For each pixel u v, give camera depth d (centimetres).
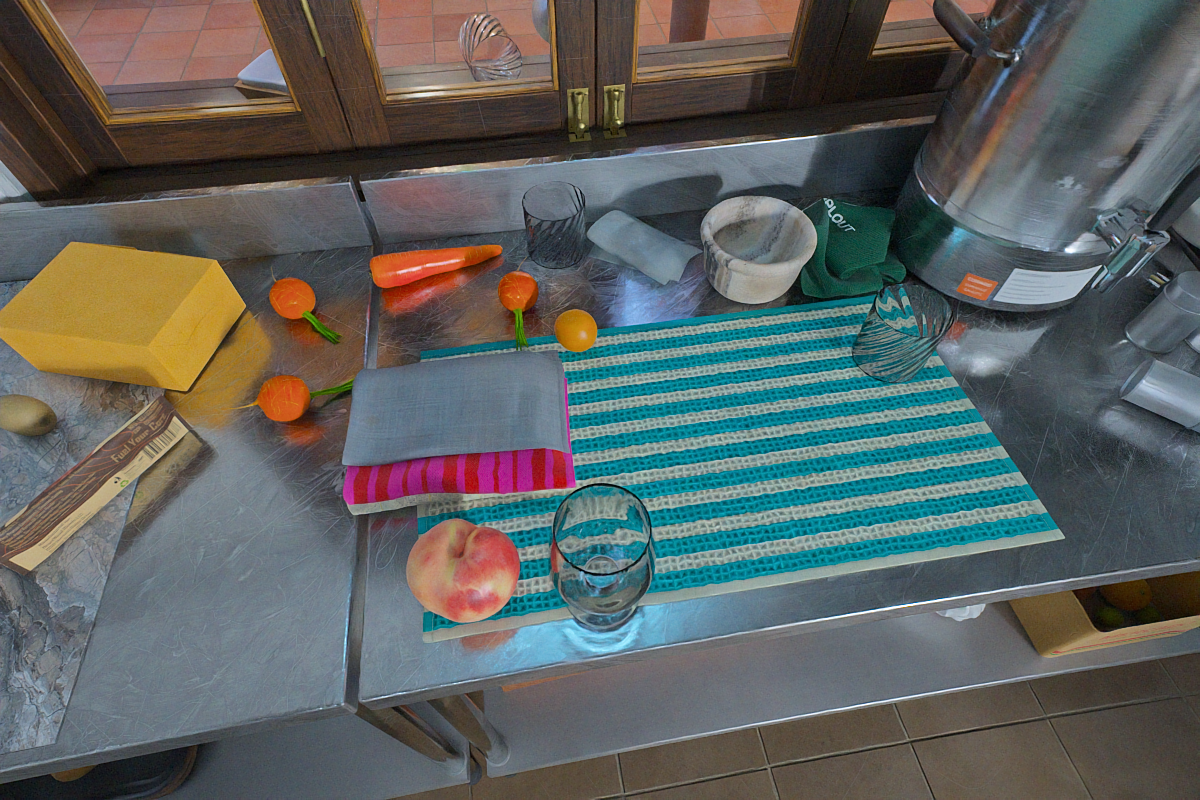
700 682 119.9
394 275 80.3
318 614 58.1
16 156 76.4
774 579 59.4
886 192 94.4
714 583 59.2
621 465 66.7
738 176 88.8
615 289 82.8
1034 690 137.9
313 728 115.8
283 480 66.3
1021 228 70.0
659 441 68.5
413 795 126.8
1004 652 123.2
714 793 126.7
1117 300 81.0
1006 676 120.6
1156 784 128.2
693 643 56.8
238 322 79.5
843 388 72.6
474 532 54.7
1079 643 114.1
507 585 53.5
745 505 63.9
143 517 64.0
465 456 63.3
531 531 62.4
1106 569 60.4
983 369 74.6
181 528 63.2
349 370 74.9
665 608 58.2
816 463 66.8
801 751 131.0
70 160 82.6
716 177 88.3
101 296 71.0
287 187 79.4
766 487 65.1
